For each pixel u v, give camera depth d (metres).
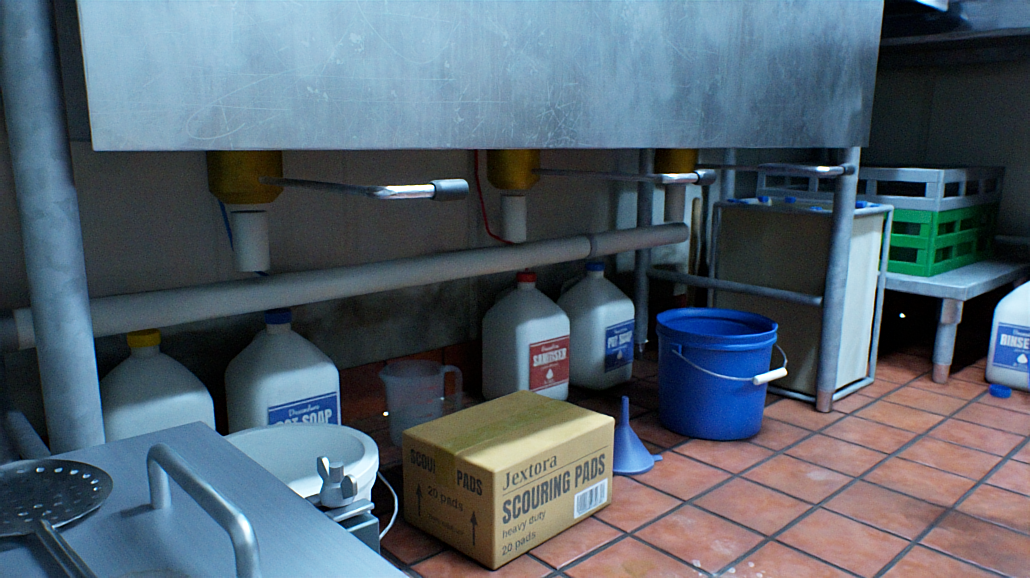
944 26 1.676
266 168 0.905
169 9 0.583
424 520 1.117
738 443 1.464
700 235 2.301
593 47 0.907
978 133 2.313
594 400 1.696
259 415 1.189
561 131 0.893
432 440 1.087
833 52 1.314
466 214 1.666
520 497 1.040
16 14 0.543
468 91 0.791
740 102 1.142
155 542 0.438
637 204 1.927
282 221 1.376
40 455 0.783
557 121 0.886
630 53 0.954
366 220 1.496
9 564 0.414
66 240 0.587
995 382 1.819
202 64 0.606
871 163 2.391
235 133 0.633
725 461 1.382
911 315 2.528
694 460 1.391
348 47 0.690
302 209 1.399
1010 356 1.785
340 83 0.690
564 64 0.879
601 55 0.919
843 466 1.365
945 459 1.399
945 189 2.243
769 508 1.207
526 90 0.845
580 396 1.721
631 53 0.955
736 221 1.779
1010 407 1.676
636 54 0.962
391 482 1.285
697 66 1.054
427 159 1.571
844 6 1.314
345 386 1.519
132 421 1.053
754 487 1.279
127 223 1.199
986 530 1.145
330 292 1.018
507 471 1.011
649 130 1.005
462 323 1.709
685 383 1.468
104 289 1.192
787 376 1.740
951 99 2.355
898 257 1.973
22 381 1.136
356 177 1.465
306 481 0.839
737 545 1.096
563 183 1.858
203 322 1.308
